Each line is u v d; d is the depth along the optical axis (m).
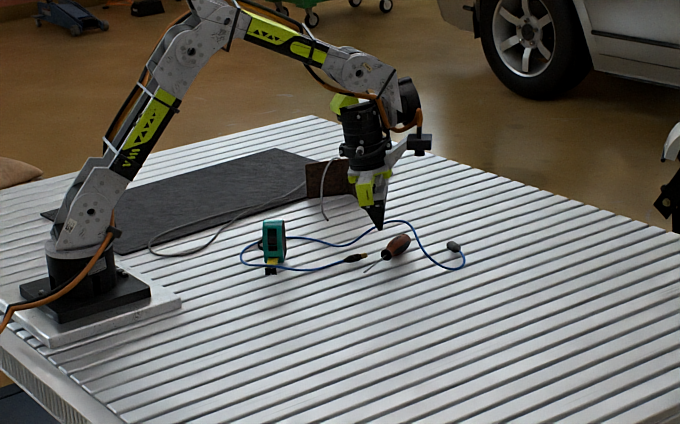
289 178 2.392
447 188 2.300
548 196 2.236
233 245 2.098
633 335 1.698
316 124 2.752
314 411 1.553
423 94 6.407
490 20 6.262
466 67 6.884
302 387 1.614
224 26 1.798
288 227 2.158
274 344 1.742
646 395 1.543
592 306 1.791
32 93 6.896
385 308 1.825
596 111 5.941
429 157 2.484
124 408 1.589
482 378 1.609
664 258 1.950
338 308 1.838
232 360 1.707
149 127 1.808
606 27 5.692
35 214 2.296
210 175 2.436
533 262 1.953
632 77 5.768
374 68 1.885
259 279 1.953
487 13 6.262
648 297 1.809
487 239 2.054
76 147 5.876
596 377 1.594
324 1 8.039
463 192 2.274
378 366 1.667
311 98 6.459
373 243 2.067
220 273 1.984
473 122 5.887
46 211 2.308
